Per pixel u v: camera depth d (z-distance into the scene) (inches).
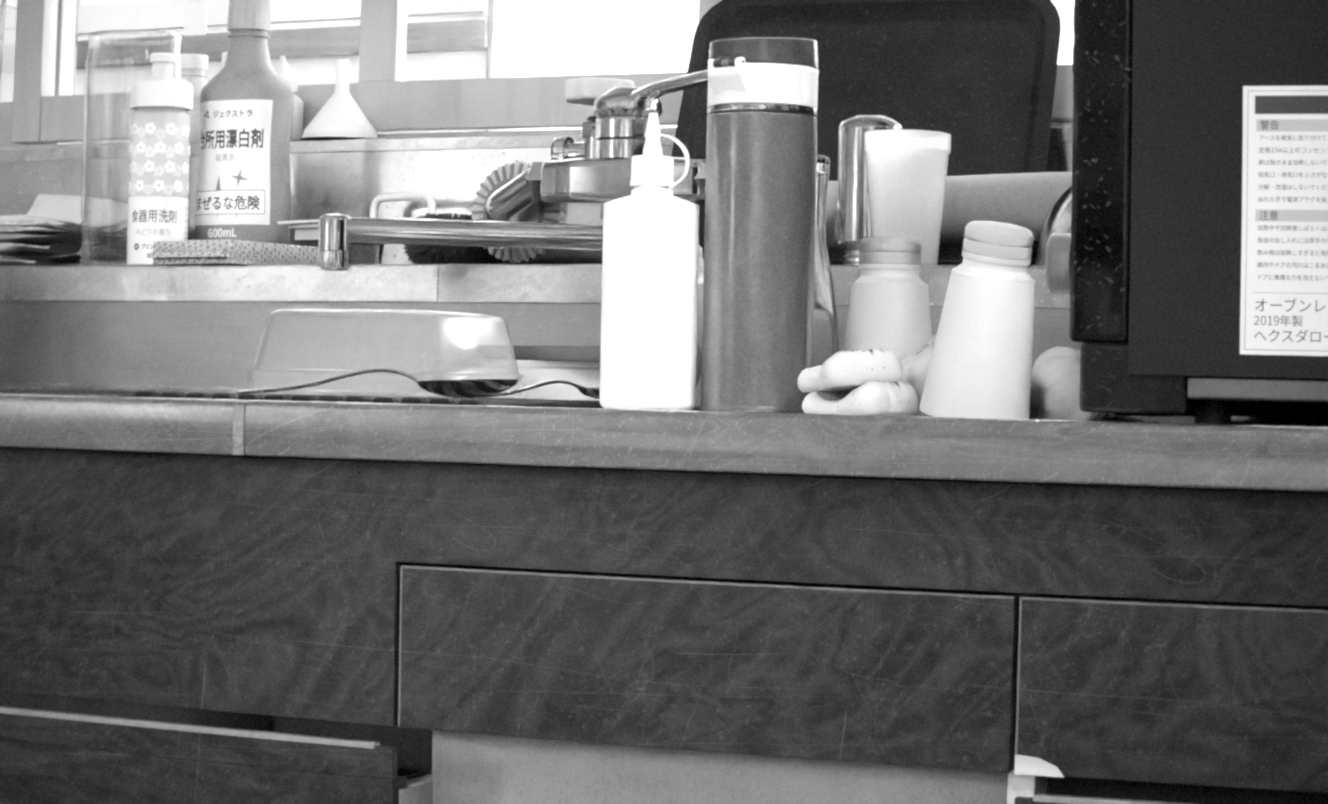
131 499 64.41
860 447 55.99
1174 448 53.44
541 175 85.20
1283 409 74.69
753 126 61.41
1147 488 54.92
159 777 64.18
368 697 61.92
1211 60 56.19
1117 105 56.99
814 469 56.39
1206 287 56.29
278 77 97.13
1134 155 56.86
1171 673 54.74
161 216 92.36
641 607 59.27
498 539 60.60
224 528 63.39
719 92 61.89
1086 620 55.43
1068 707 55.58
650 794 61.16
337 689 62.24
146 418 62.75
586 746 61.76
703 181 83.14
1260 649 54.02
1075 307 57.39
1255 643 54.06
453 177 98.35
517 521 60.41
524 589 60.36
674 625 58.97
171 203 92.52
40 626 65.50
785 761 59.90
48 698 91.73
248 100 96.21
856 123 83.12
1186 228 56.44
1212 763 54.41
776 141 61.43
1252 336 55.90
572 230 84.02
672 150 93.04
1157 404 56.81
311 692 62.51
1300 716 53.71
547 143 96.83
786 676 57.98
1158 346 56.70
